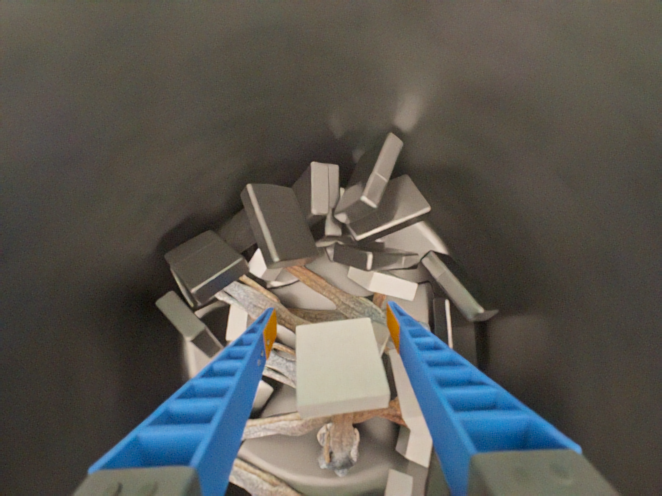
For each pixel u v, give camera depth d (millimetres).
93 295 162
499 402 94
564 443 74
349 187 189
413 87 150
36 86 108
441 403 91
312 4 122
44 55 104
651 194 108
